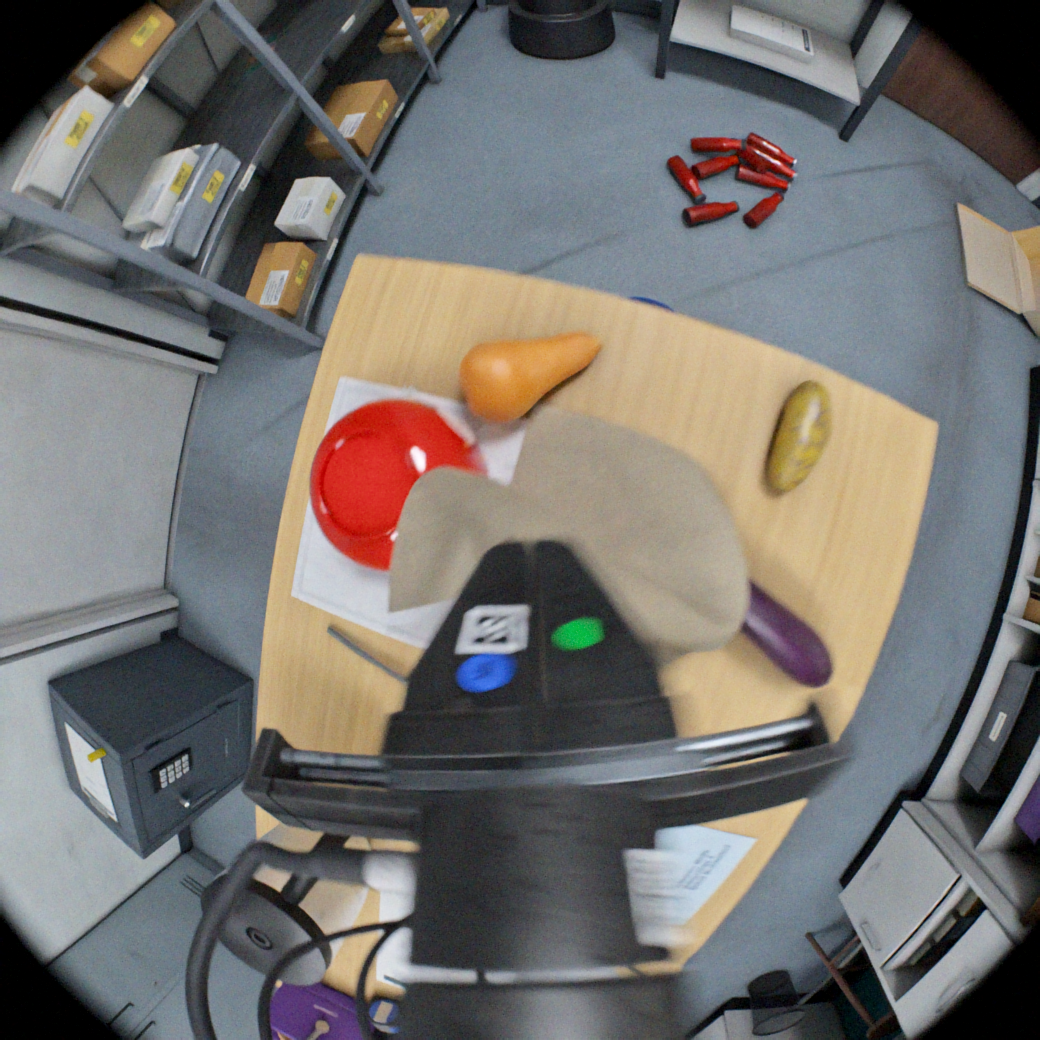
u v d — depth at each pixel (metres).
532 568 0.159
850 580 0.363
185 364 1.249
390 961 0.483
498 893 0.061
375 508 0.328
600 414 0.387
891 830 1.053
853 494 0.358
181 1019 0.708
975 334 1.009
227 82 0.732
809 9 0.690
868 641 0.364
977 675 1.065
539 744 0.094
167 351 1.151
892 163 0.986
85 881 0.905
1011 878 0.526
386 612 0.427
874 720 1.175
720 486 0.377
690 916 0.409
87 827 0.991
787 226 1.102
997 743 0.888
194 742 1.166
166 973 0.884
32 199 0.332
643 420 0.382
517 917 0.057
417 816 0.088
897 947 0.701
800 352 1.139
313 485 0.343
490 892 0.062
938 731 1.132
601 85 1.133
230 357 1.400
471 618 0.135
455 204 1.247
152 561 1.427
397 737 0.098
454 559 0.195
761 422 0.367
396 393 0.410
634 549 0.350
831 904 1.229
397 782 0.096
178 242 0.690
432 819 0.080
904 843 0.958
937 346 1.049
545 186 1.202
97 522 1.124
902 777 1.163
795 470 0.337
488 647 0.126
